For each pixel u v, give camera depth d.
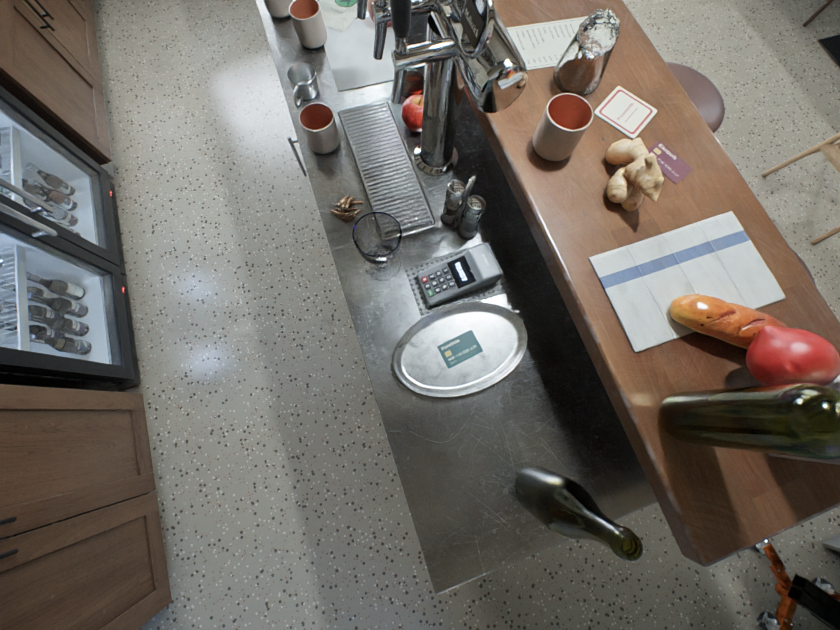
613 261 0.596
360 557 1.410
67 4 1.803
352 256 0.786
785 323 0.577
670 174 0.649
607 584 1.405
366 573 1.396
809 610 1.206
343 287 0.765
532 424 0.698
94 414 1.210
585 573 1.414
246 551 1.406
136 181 1.845
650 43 0.738
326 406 1.564
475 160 0.862
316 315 1.674
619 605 1.387
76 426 1.130
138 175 1.855
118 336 1.456
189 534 1.417
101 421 1.229
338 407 1.564
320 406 1.563
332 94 0.905
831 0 2.124
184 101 1.991
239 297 1.689
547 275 0.785
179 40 2.112
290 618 1.349
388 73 0.925
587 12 0.758
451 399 0.707
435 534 0.642
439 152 0.789
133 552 1.186
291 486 1.474
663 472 0.512
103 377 1.330
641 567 1.424
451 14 0.481
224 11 2.184
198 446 1.507
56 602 0.914
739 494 0.506
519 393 0.714
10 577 0.836
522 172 0.643
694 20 2.264
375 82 0.916
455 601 1.378
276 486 1.472
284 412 1.553
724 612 1.388
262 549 1.409
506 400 0.710
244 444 1.513
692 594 1.402
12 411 0.958
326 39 0.941
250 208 1.818
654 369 0.552
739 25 2.263
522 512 0.655
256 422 1.539
